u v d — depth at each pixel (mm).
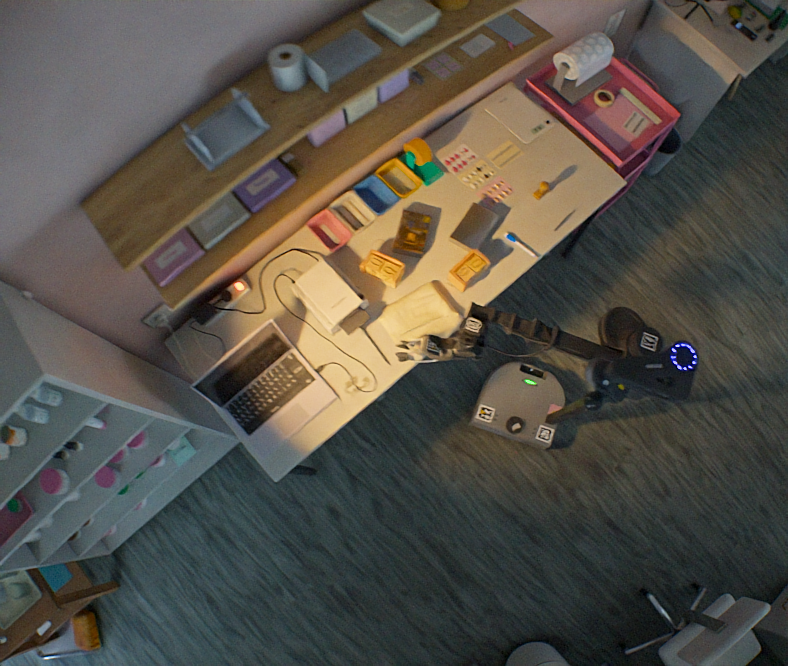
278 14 1056
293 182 1383
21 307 1081
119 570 2377
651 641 2228
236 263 1842
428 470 2516
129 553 2399
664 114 2126
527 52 1498
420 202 1977
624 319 1527
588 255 2755
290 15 1083
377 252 1863
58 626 2094
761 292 2730
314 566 2412
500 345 2647
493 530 2457
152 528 2431
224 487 2485
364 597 2383
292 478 2501
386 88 1397
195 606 2352
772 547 2421
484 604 2380
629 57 2768
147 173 1097
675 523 2460
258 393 1802
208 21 942
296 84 1127
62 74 789
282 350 1797
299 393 1805
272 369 1821
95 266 1296
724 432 2559
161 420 1874
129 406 1388
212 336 1862
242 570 2400
